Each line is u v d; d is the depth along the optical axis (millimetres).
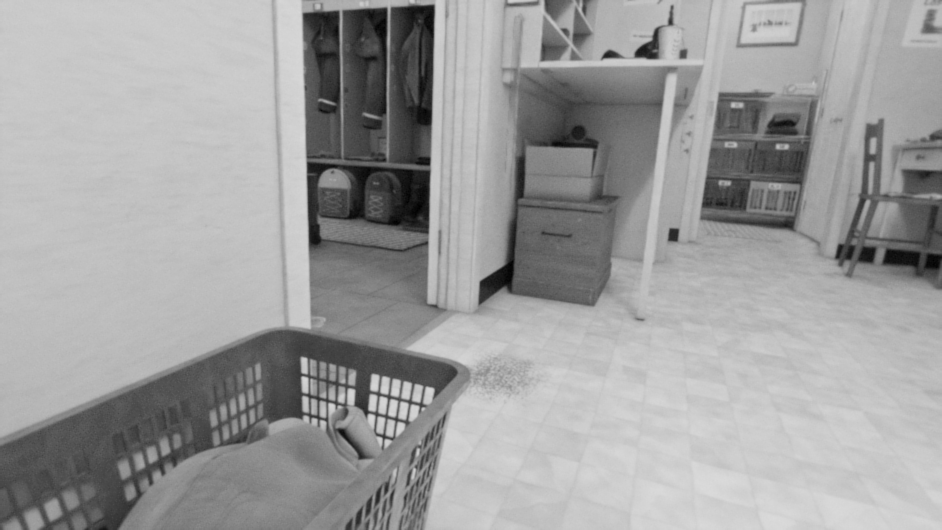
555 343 1529
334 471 608
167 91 629
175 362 688
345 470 624
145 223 623
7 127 483
